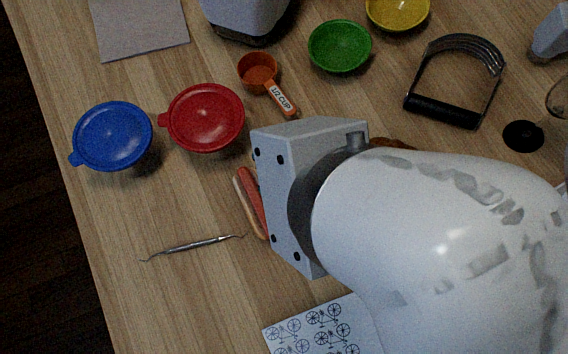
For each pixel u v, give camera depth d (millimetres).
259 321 625
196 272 653
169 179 703
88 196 704
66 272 1544
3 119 1754
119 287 655
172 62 772
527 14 747
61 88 771
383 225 155
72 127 745
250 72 751
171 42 779
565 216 148
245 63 735
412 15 750
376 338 593
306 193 212
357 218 169
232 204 682
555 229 143
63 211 1616
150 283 653
